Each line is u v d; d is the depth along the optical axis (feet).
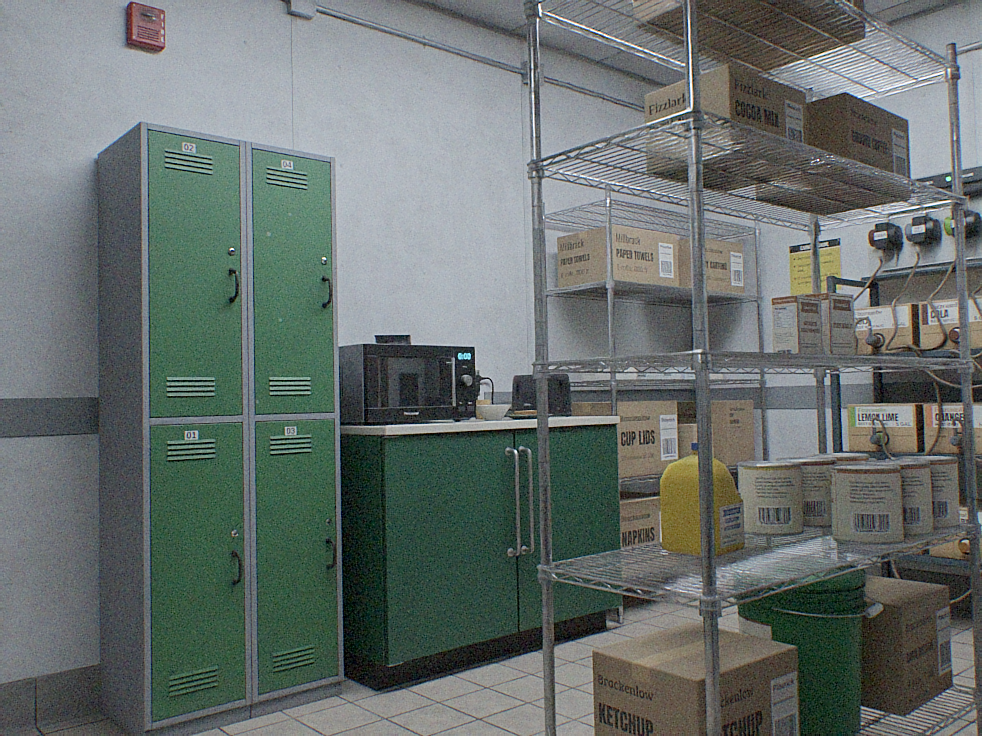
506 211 13.440
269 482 9.142
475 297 12.953
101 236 9.358
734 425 14.591
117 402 8.899
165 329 8.508
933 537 6.983
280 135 10.993
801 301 7.639
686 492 6.431
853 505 6.749
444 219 12.642
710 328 16.127
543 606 6.125
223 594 8.762
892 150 7.543
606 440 11.934
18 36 9.083
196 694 8.537
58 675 9.009
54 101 9.281
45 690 8.923
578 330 14.359
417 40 12.402
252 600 8.959
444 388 10.615
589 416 12.399
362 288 11.677
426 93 12.536
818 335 7.810
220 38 10.533
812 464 7.608
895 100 13.557
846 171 6.735
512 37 13.683
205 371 8.749
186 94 10.225
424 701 9.333
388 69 12.122
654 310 15.667
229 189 9.006
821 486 7.600
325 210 9.733
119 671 8.771
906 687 7.024
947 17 12.979
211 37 10.459
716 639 5.073
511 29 13.562
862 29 7.094
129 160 8.688
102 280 9.317
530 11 6.268
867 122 7.248
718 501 6.317
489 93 13.326
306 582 9.366
